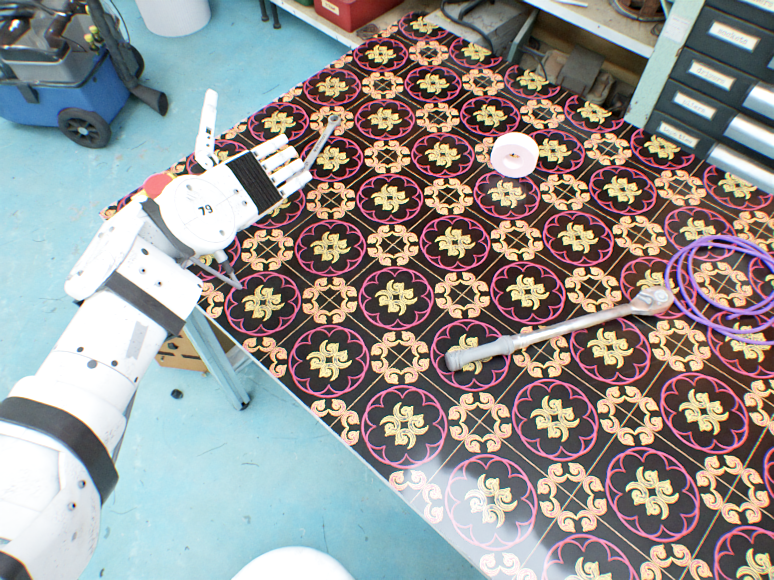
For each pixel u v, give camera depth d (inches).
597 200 34.00
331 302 30.08
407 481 25.02
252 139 36.87
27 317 64.61
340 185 34.66
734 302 30.09
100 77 74.72
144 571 50.42
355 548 51.43
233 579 36.94
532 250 31.96
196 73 88.59
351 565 50.67
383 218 33.24
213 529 52.31
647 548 23.55
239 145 36.56
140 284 20.10
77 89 71.48
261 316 29.61
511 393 27.28
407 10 85.54
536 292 30.43
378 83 39.97
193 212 21.88
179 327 20.90
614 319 29.52
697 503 24.53
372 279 30.88
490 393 27.28
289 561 37.26
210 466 55.44
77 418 17.24
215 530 52.26
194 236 21.55
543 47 80.53
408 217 33.28
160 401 59.10
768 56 39.04
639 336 28.97
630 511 24.34
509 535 23.82
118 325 19.27
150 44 92.65
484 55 41.71
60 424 16.84
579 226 32.91
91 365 18.34
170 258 21.59
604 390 27.36
